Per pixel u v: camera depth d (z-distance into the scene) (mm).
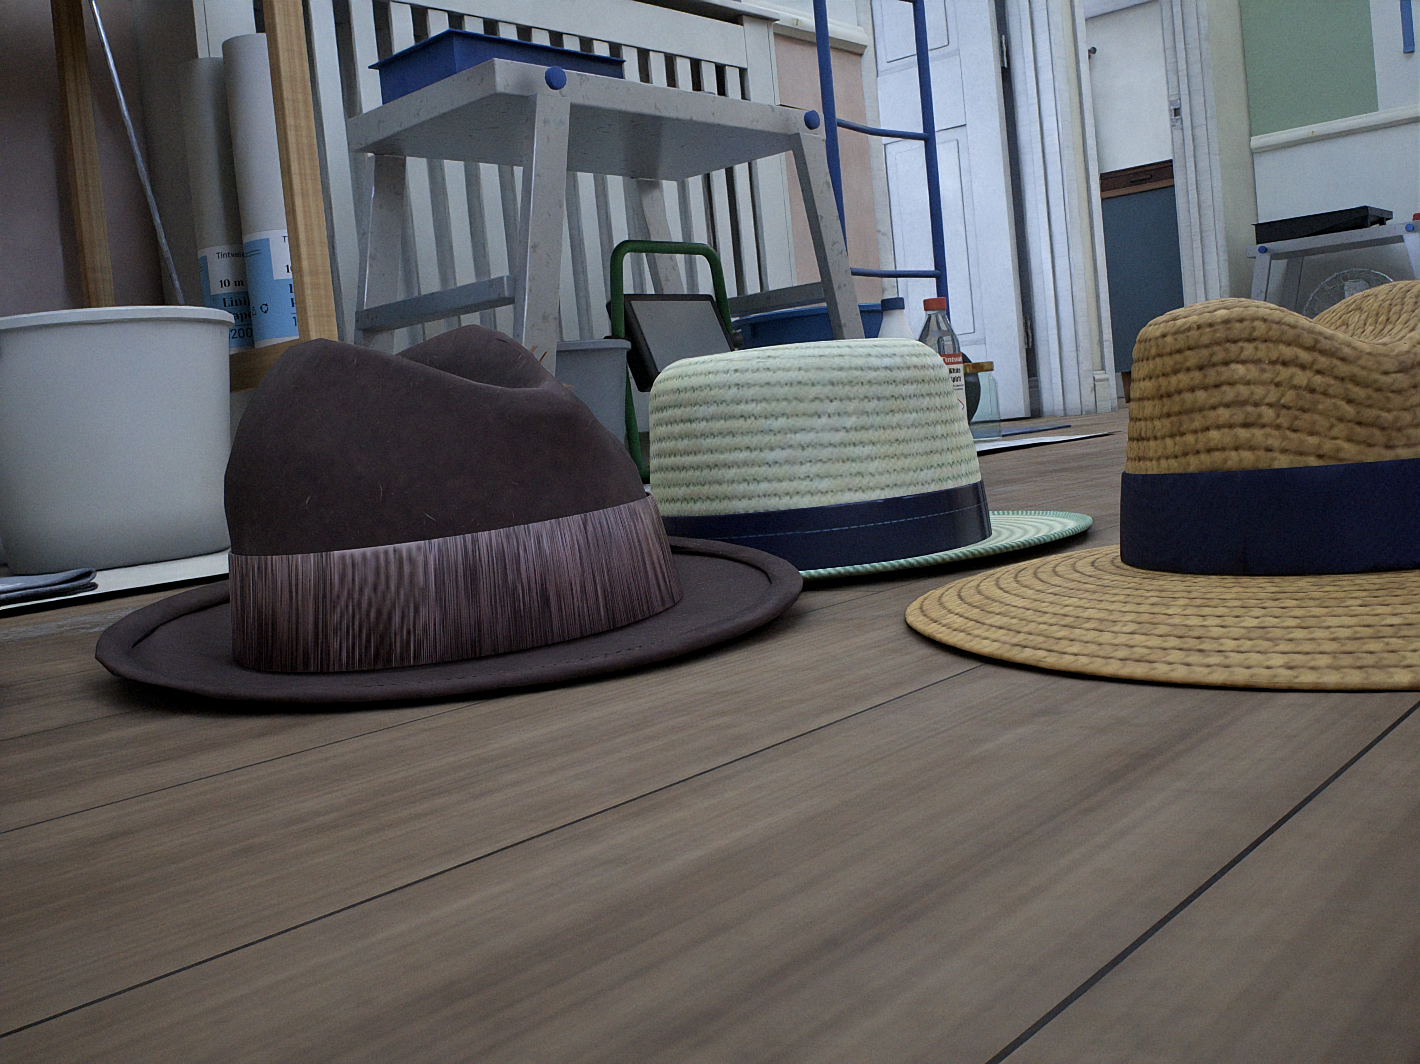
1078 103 3756
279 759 359
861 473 654
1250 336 417
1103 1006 168
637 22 2195
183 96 1538
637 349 1813
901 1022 170
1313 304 4702
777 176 2458
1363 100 4498
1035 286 3763
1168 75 4515
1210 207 4478
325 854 268
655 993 187
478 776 320
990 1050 160
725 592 541
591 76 1554
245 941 222
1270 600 368
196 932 228
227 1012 193
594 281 2117
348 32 1883
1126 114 8389
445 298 1528
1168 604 385
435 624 464
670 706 380
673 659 456
